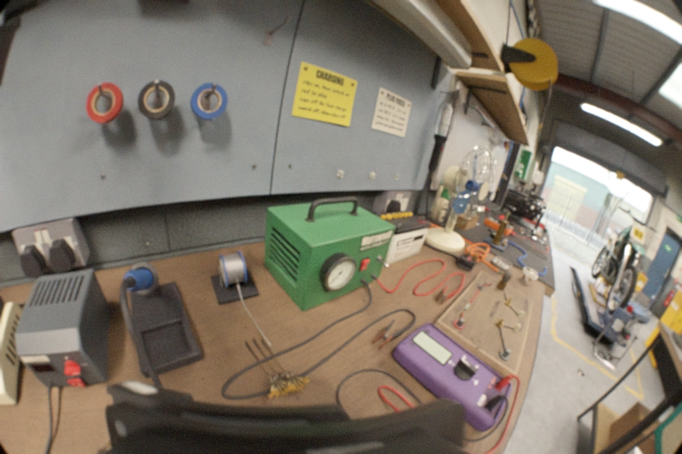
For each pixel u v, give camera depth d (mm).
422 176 819
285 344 280
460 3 289
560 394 898
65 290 138
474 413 185
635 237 1319
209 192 369
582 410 702
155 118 227
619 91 1659
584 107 2189
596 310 1495
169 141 285
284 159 440
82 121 170
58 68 98
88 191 216
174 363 190
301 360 262
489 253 740
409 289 451
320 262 314
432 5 313
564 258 3829
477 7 639
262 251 474
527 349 313
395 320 362
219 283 344
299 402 208
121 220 296
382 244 408
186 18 201
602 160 2906
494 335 325
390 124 587
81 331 120
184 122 288
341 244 328
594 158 3071
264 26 284
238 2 233
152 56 202
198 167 336
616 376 845
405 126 628
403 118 609
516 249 825
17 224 116
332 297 376
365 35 406
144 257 351
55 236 181
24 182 116
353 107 487
